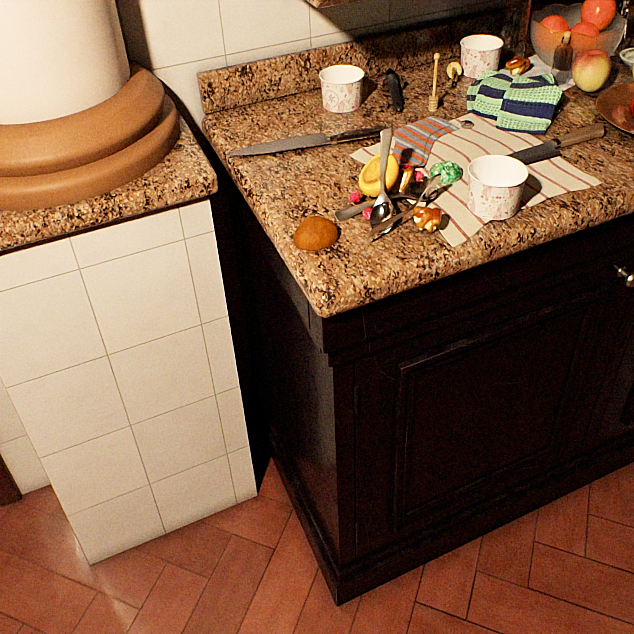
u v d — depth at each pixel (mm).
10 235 1060
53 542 1680
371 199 1108
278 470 1795
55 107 1075
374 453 1275
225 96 1380
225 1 1297
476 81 1449
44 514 1742
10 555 1657
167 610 1536
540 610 1501
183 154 1213
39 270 1136
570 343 1354
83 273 1175
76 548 1664
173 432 1493
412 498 1434
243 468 1670
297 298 1083
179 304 1301
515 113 1298
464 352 1203
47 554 1655
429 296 1051
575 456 1666
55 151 1065
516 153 1191
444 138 1261
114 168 1113
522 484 1627
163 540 1671
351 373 1114
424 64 1545
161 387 1402
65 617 1533
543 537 1635
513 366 1311
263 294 1454
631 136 1237
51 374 1266
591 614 1489
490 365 1275
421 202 1093
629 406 1627
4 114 1065
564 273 1191
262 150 1238
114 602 1555
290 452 1668
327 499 1402
